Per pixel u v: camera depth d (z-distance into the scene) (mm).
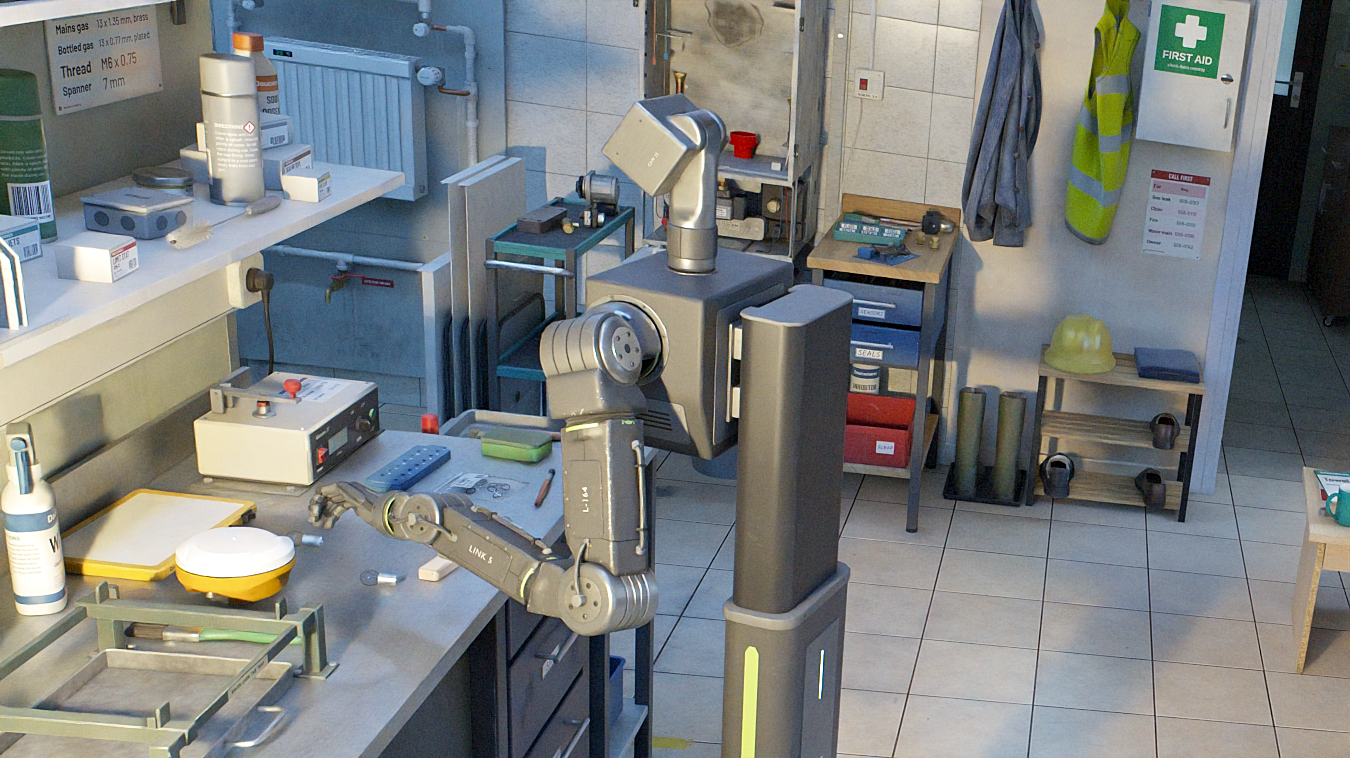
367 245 4845
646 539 2061
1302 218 8533
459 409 4277
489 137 4766
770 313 2130
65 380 2150
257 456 2442
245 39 2415
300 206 2294
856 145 4914
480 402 4274
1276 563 5000
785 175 4552
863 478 5113
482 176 4169
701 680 3793
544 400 4662
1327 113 8340
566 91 4768
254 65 2210
